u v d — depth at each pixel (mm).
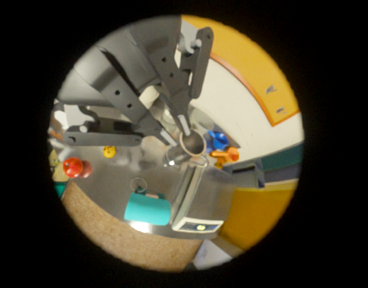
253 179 550
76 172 112
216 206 198
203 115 385
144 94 228
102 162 190
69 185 384
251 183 555
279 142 228
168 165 279
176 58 214
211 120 386
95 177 160
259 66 95
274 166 566
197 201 188
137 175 225
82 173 140
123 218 144
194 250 563
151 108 362
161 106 393
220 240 580
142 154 260
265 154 353
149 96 245
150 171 247
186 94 54
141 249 414
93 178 155
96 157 185
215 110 356
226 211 200
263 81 122
